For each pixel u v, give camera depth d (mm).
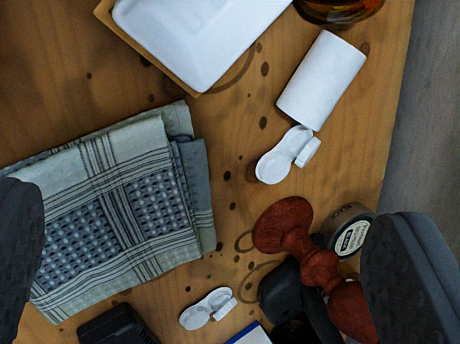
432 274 76
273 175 439
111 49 311
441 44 436
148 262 418
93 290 403
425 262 79
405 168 549
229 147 412
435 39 441
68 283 384
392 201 592
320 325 496
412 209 560
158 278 464
